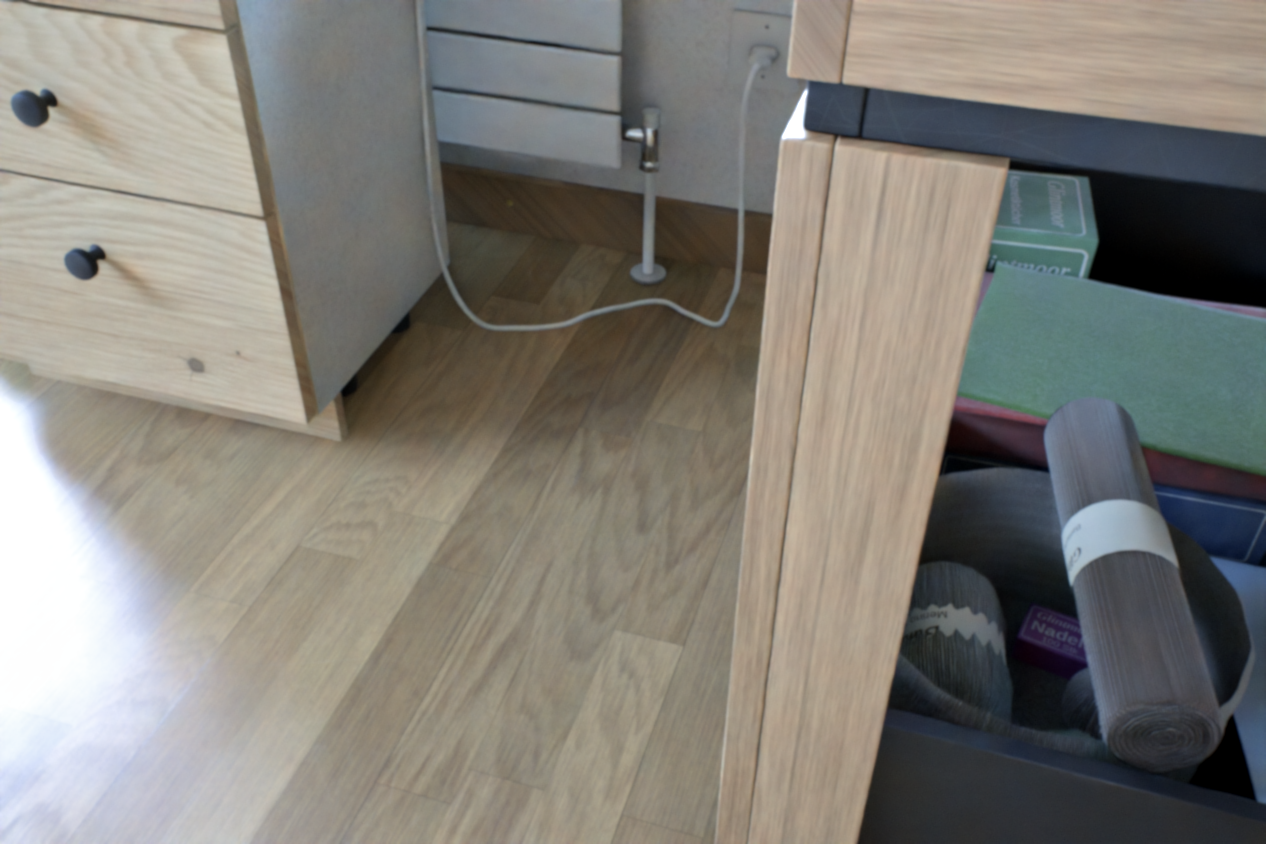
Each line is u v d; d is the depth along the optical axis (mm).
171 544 1184
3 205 1177
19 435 1314
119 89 1048
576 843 930
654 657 1077
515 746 1000
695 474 1277
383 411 1356
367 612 1116
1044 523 783
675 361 1441
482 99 1483
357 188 1235
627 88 1513
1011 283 956
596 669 1066
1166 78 356
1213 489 838
